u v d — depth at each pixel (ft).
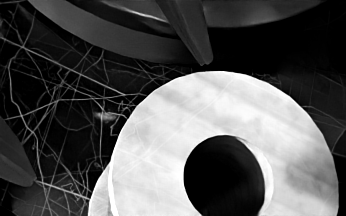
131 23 0.661
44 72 0.767
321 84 0.841
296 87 0.831
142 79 0.790
